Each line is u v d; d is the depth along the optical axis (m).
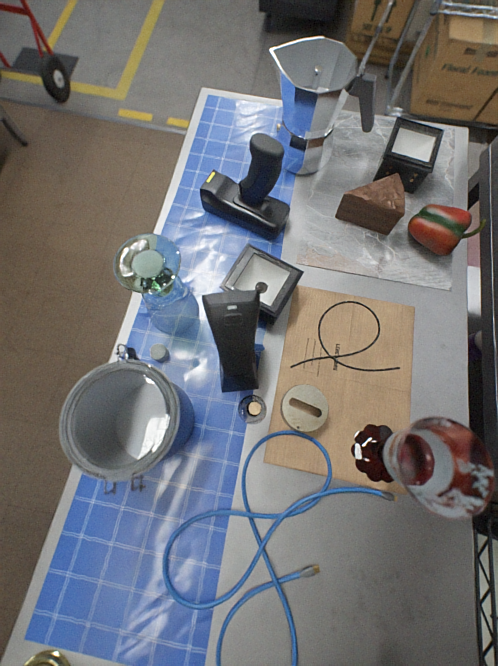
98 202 1.667
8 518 1.224
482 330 0.551
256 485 0.449
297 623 0.403
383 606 0.409
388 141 0.566
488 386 0.512
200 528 0.431
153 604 0.406
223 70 1.971
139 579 0.414
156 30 2.068
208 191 0.547
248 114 0.661
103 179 1.712
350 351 0.506
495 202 0.587
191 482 0.448
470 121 1.724
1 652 1.106
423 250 0.567
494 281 0.546
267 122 0.655
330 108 0.497
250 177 0.481
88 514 0.435
